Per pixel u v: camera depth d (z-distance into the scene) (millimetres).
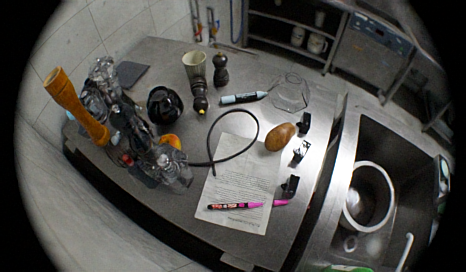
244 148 532
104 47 646
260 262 398
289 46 1806
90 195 428
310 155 527
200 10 1133
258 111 595
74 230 172
